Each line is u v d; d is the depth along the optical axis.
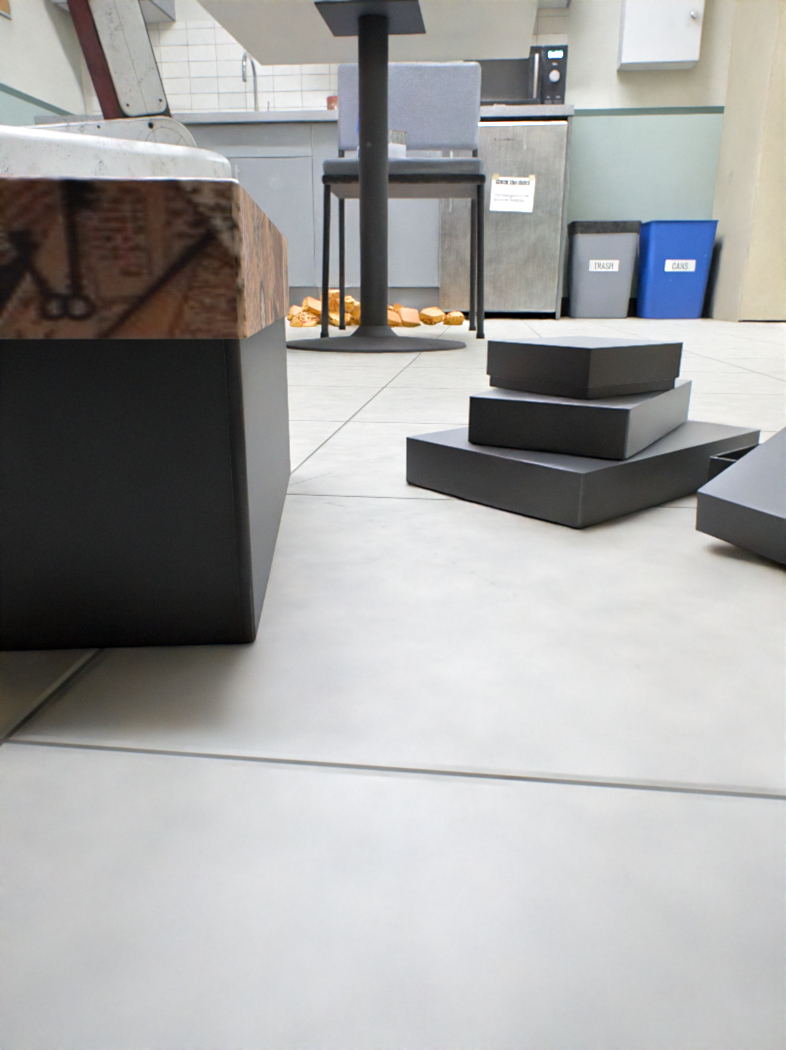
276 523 0.426
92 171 1.284
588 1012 0.149
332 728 0.245
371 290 1.856
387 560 0.398
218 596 0.296
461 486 0.511
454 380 1.195
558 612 0.335
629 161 3.949
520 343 0.530
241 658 0.292
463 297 3.644
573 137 3.946
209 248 0.256
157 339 0.266
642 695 0.266
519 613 0.333
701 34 3.751
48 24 3.804
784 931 0.168
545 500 0.462
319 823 0.202
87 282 0.256
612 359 0.499
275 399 0.438
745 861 0.189
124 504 0.282
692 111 3.851
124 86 1.464
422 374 1.278
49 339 0.263
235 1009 0.149
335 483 0.556
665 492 0.505
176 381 0.271
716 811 0.207
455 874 0.184
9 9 3.476
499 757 0.230
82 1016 0.148
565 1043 0.143
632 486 0.477
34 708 0.256
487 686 0.272
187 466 0.280
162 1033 0.145
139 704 0.259
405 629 0.317
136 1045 0.142
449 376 1.250
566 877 0.183
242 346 0.278
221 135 3.595
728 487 0.406
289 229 3.683
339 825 0.201
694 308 3.823
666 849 0.193
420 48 1.938
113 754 0.231
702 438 0.545
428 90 2.397
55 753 0.232
